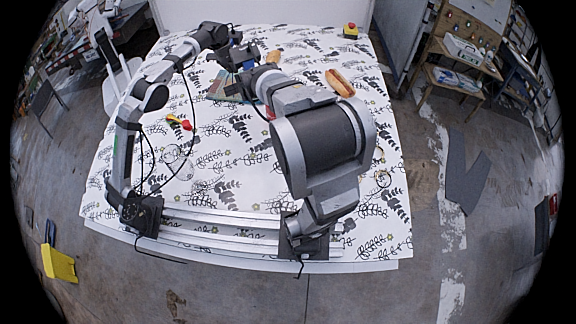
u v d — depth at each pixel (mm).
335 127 208
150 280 1263
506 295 962
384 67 2260
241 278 1322
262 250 566
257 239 580
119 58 1614
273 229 602
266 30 1099
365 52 1015
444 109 2005
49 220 1298
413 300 1196
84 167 1680
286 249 559
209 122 809
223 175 711
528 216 1344
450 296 1158
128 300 1153
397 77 1930
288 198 677
